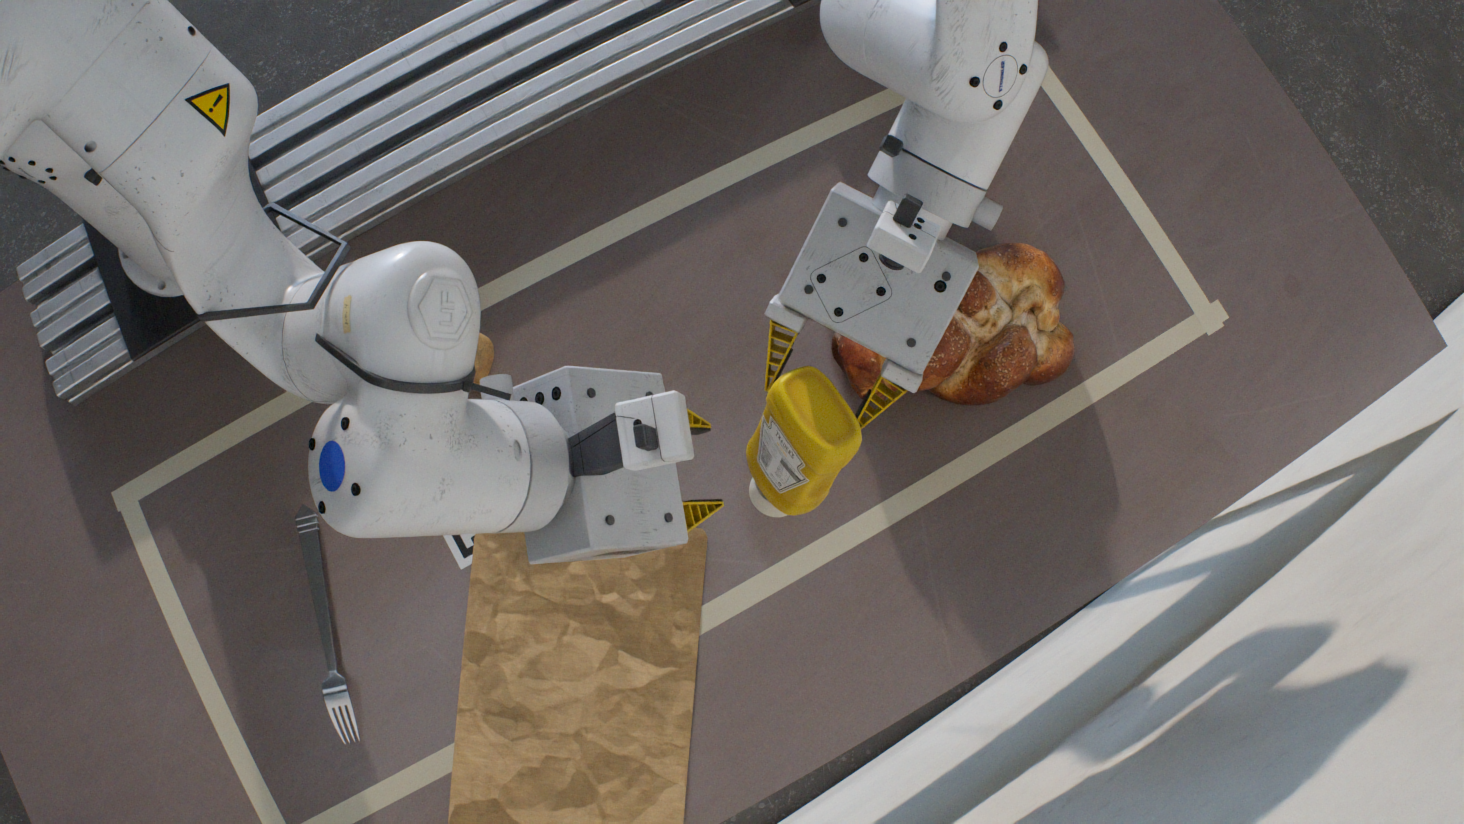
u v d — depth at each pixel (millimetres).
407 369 590
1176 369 1063
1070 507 1035
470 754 985
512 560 1022
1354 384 1061
